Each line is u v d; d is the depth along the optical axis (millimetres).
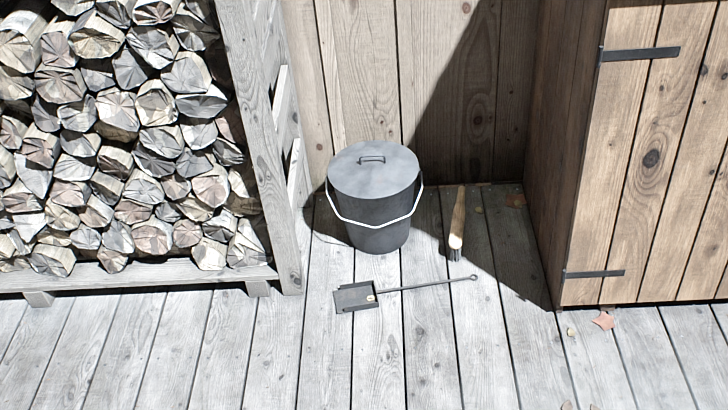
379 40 1959
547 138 1863
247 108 1575
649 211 1609
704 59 1347
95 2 1535
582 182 1551
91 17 1503
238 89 1542
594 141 1476
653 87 1388
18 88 1608
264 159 1672
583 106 1480
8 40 1521
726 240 1671
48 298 2020
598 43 1348
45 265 1977
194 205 1839
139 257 2023
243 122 1601
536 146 2026
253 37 1485
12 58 1546
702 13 1283
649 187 1561
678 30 1306
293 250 1878
